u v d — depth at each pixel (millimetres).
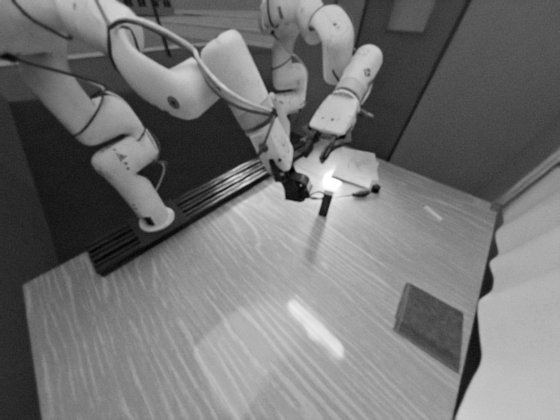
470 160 1893
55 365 491
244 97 323
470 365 733
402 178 1056
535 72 1395
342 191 974
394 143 2281
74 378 475
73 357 503
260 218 842
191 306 592
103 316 570
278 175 400
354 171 1093
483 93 1613
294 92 914
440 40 1622
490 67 1519
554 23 1254
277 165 398
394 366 500
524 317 459
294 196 496
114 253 669
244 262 696
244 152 2787
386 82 2025
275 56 778
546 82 1386
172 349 518
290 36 730
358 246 750
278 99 880
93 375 479
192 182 2299
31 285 629
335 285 644
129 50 279
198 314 577
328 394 462
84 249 1653
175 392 460
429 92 1837
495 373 448
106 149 531
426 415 440
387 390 468
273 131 370
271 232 791
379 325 564
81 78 393
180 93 299
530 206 744
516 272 595
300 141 1246
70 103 437
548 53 1322
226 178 970
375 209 890
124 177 557
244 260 702
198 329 550
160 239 740
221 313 580
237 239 765
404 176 1069
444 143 1961
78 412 436
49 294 610
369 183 1021
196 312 581
